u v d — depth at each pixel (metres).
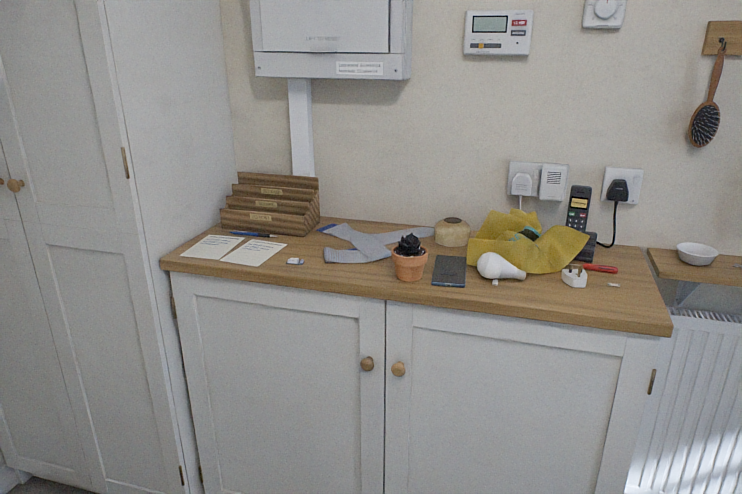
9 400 1.648
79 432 1.596
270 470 1.525
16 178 1.296
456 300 1.138
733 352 1.354
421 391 1.277
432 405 1.283
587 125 1.323
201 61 1.413
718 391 1.402
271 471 1.525
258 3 1.339
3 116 1.237
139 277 1.303
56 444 1.664
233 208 1.527
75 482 1.697
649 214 1.359
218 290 1.326
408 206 1.533
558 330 1.113
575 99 1.309
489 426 1.260
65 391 1.543
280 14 1.328
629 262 1.298
